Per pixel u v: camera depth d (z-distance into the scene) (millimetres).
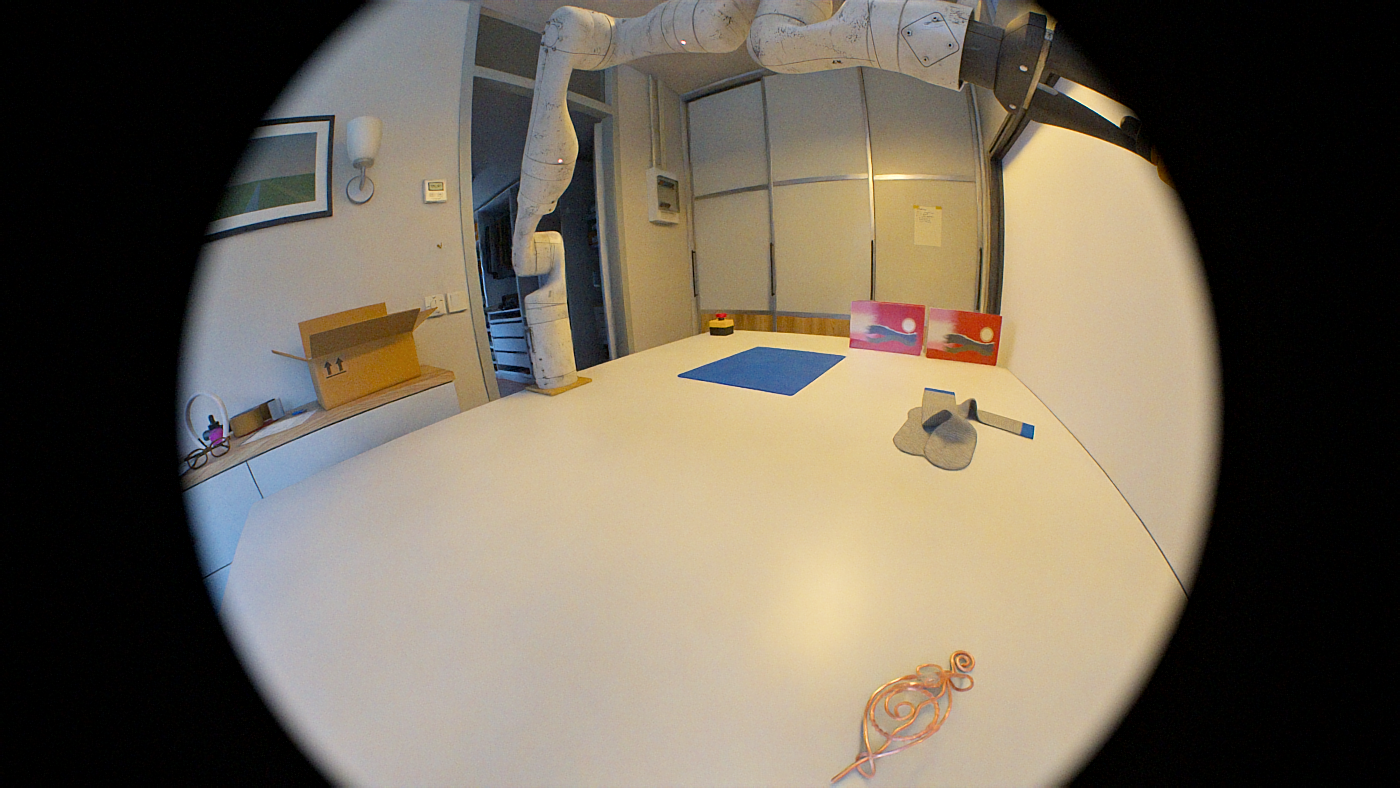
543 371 679
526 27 913
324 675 107
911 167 1358
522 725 123
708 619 197
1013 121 418
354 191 642
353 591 182
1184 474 117
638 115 1595
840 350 939
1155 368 171
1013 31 87
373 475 368
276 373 564
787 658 165
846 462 368
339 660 123
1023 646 128
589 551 260
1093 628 112
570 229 2854
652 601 212
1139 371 200
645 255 1905
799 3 172
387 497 320
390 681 125
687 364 851
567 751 114
